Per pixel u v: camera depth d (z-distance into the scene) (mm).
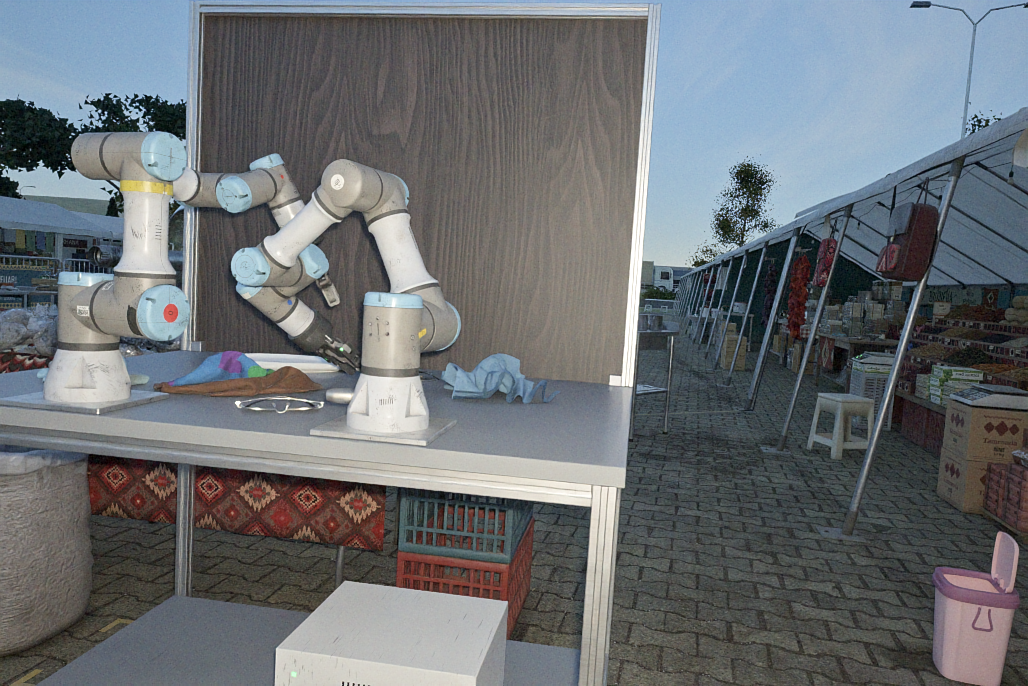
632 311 1869
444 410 1382
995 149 5880
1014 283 12580
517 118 1901
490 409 1424
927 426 6247
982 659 2324
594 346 1913
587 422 1351
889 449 6100
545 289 1922
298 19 1972
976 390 4486
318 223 1208
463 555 2311
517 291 1933
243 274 1223
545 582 2934
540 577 2982
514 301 1936
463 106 1921
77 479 2321
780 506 4231
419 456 1068
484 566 2304
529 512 2714
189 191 1358
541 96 1888
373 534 2369
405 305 1125
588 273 1902
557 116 1886
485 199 1929
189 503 2082
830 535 3723
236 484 2439
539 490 1062
